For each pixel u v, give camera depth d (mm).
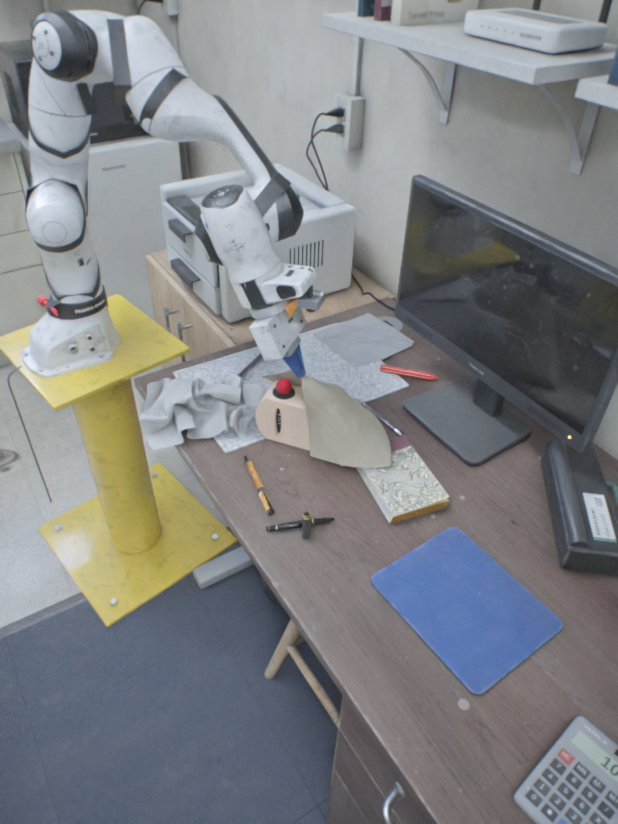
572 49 893
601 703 819
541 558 1001
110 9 2517
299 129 1833
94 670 1598
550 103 1111
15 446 2234
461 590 948
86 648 1645
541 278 969
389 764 840
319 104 1707
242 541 1026
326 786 1397
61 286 1313
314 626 903
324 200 1606
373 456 1123
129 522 1778
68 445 2242
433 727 794
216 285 1535
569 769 741
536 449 1197
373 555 1001
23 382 2522
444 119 1333
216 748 1457
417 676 847
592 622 912
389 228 1629
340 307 1650
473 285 1102
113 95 2139
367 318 1539
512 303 1037
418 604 929
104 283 2469
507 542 1025
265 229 958
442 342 1229
